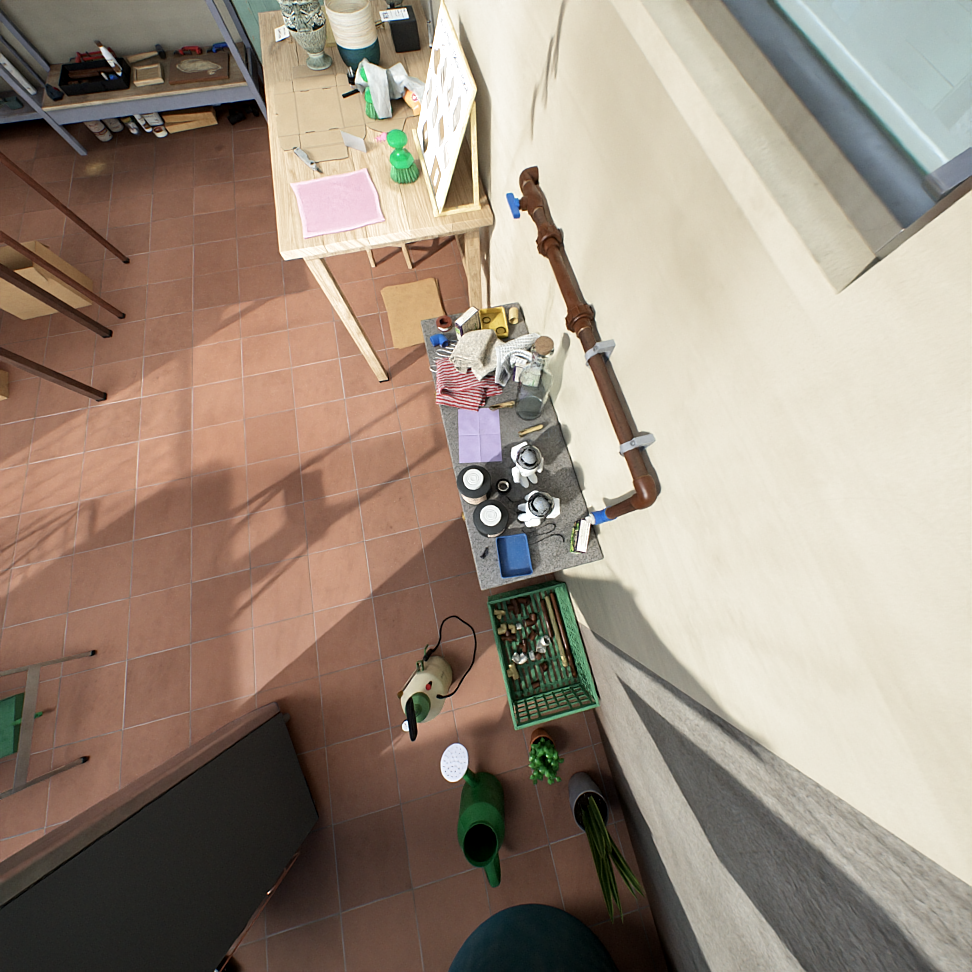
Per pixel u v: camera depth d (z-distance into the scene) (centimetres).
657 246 38.2
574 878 125.2
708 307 33.2
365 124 117.2
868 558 24.4
